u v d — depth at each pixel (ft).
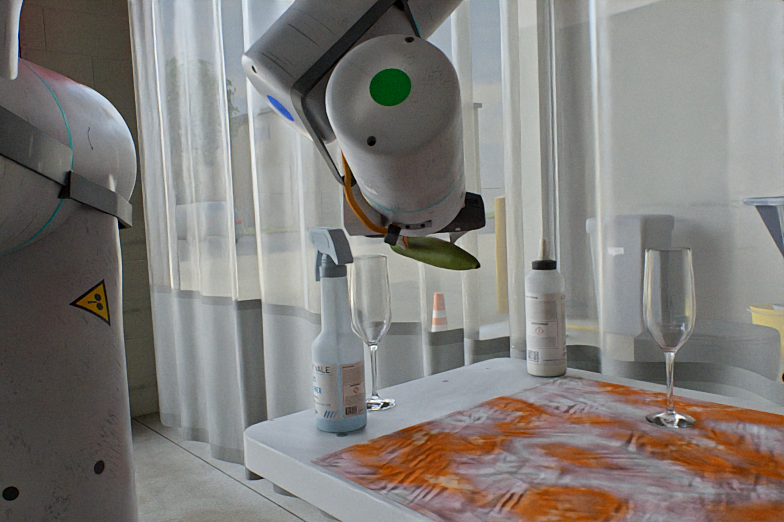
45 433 1.202
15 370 1.170
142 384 11.361
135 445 9.878
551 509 1.990
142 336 11.333
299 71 1.647
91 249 1.320
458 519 1.954
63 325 1.231
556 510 1.982
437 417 2.904
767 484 2.092
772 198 2.001
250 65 1.695
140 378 11.336
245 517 7.366
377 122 1.510
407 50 1.551
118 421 1.343
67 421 1.228
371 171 1.623
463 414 2.929
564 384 3.330
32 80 1.156
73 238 1.294
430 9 1.763
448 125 1.515
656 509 1.960
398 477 2.278
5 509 1.177
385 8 1.649
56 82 1.264
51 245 1.271
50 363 1.203
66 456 1.228
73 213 1.292
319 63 1.634
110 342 1.324
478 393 3.253
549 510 1.985
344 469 2.370
